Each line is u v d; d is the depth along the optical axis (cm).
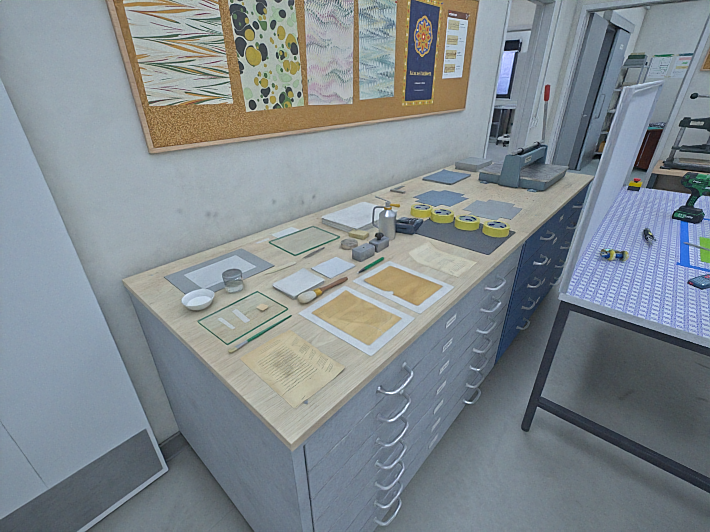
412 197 196.7
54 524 120.4
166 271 122.1
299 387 75.5
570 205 208.9
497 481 145.2
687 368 200.9
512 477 146.6
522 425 165.2
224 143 129.4
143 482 141.7
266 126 140.8
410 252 128.5
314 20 142.4
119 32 97.6
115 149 106.5
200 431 121.8
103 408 120.5
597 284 135.3
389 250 135.8
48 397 107.1
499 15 256.8
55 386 107.6
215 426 103.2
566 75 398.4
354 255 128.1
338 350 85.7
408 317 97.2
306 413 69.6
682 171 326.0
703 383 191.1
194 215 131.0
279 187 156.2
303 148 159.6
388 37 176.8
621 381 192.4
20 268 92.9
